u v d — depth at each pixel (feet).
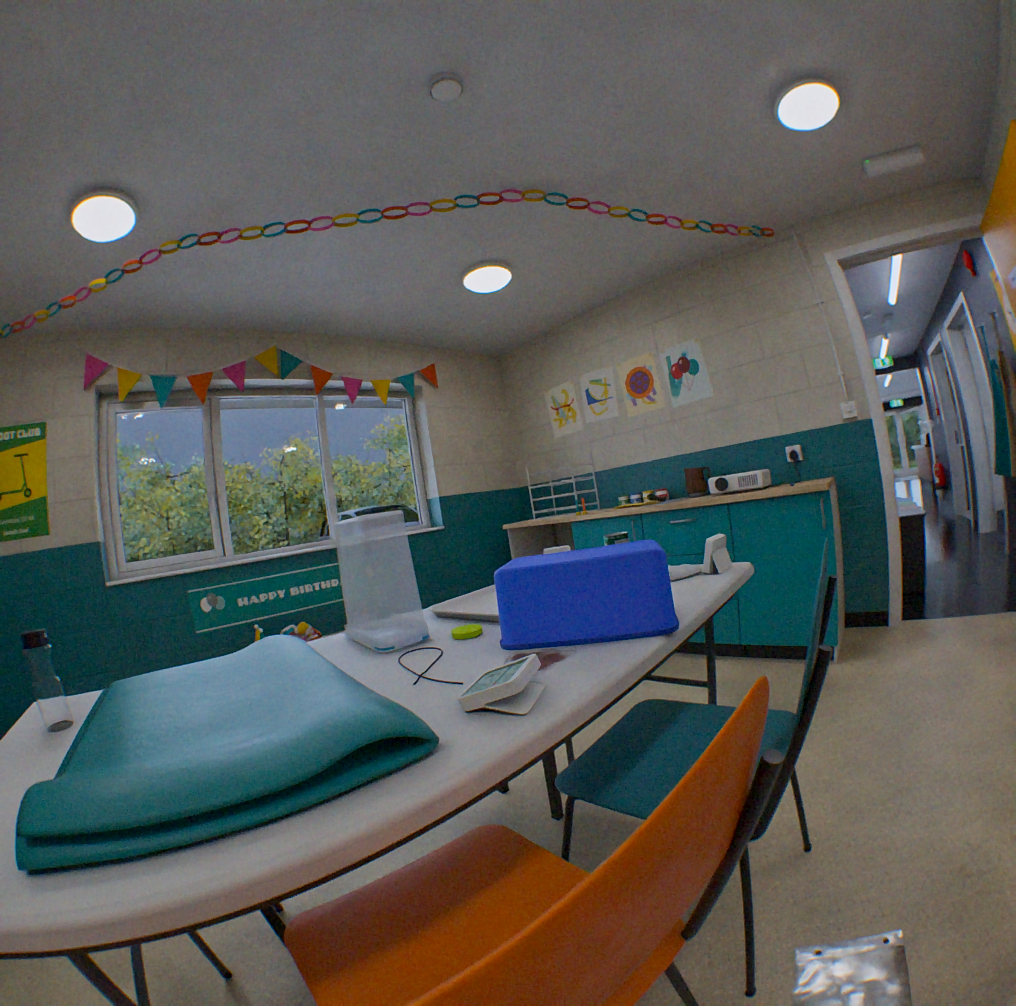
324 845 0.799
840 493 6.097
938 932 0.781
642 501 8.907
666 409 8.477
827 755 3.252
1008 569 5.113
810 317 5.997
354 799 0.989
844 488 6.033
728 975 1.366
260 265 5.355
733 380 7.325
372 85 2.781
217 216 3.962
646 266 7.508
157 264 4.320
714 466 7.869
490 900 1.372
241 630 6.641
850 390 5.719
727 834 0.800
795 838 2.379
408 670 2.086
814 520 5.191
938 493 13.349
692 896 0.706
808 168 4.106
